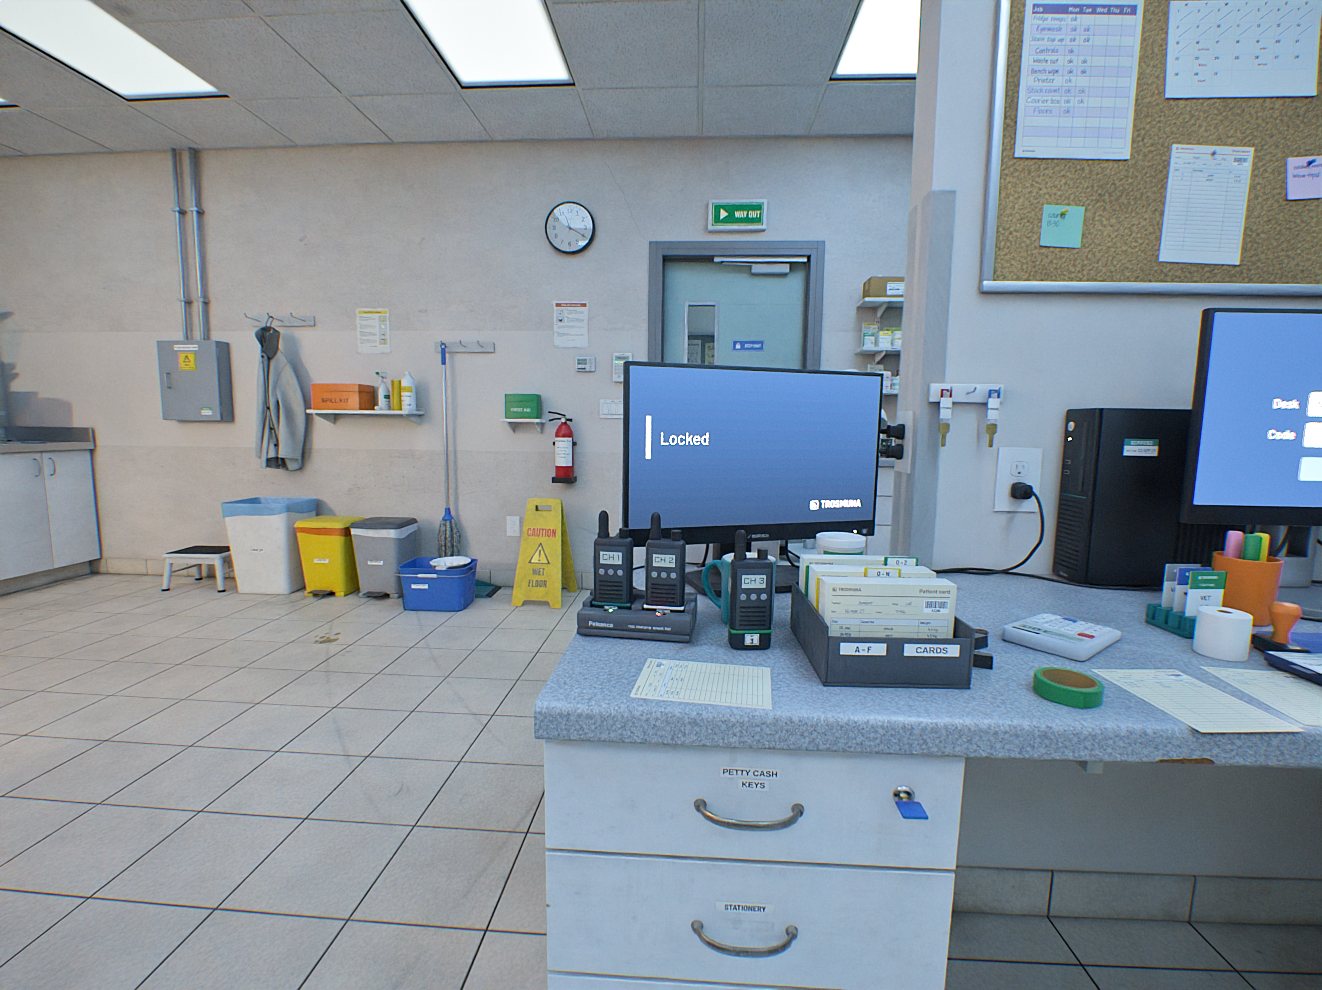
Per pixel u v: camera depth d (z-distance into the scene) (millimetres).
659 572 799
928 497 1176
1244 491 931
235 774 1729
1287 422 914
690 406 981
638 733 598
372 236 3605
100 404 3840
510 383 3657
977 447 1159
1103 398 1134
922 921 629
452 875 1356
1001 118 1072
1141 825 1227
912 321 1203
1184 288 1086
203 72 2784
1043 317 1123
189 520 3894
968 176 1103
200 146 3547
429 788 1683
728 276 3594
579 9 2353
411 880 1338
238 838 1460
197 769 1748
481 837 1485
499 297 3600
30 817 1513
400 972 1109
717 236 3481
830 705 606
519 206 3531
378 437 3749
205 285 3704
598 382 3623
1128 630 843
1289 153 1052
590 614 791
